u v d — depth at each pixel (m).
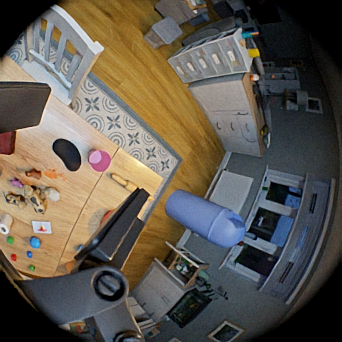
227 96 1.442
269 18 1.928
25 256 0.297
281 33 2.180
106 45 0.925
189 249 2.145
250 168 2.265
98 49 0.260
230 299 1.268
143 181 0.661
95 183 0.507
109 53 0.976
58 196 0.381
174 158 1.812
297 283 0.819
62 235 0.429
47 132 0.350
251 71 1.252
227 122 1.857
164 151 1.679
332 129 1.374
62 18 0.155
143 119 1.405
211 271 1.715
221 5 1.510
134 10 0.914
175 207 1.747
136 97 1.292
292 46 2.317
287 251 1.182
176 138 1.766
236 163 2.495
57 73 0.414
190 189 2.186
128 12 0.889
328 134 1.424
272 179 2.065
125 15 0.889
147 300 1.538
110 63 1.019
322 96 1.670
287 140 2.004
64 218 0.433
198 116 1.963
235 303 1.185
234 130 1.922
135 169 0.619
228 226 1.244
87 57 0.276
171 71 1.482
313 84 1.912
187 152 1.957
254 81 1.344
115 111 1.190
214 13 1.742
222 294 1.385
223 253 1.790
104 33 0.859
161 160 1.678
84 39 0.224
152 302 1.481
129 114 1.289
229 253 1.704
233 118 1.711
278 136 2.162
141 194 0.060
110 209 0.570
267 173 2.143
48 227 0.381
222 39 0.837
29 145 0.313
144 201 0.058
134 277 1.784
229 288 1.395
